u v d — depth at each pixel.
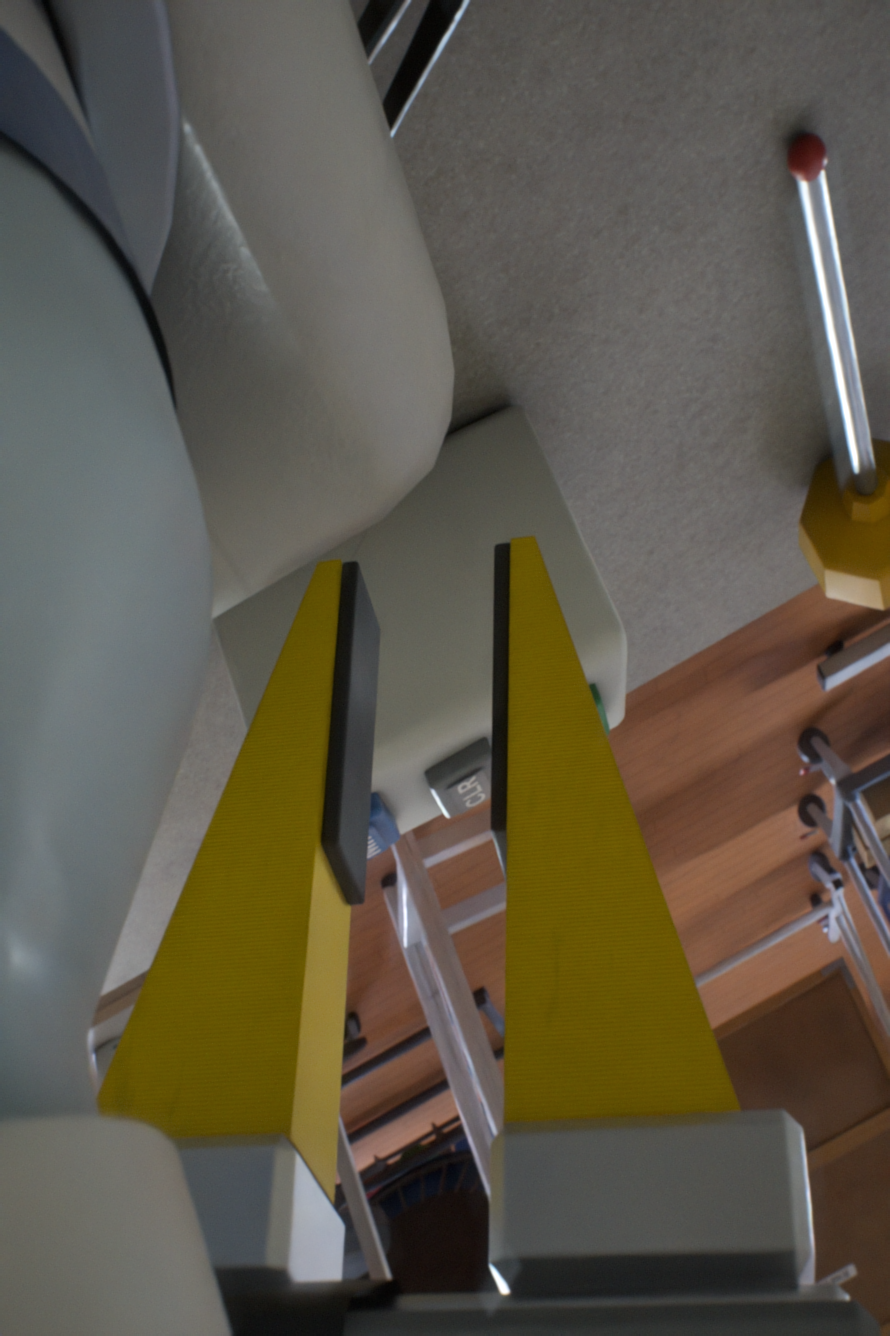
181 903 0.154
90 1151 0.052
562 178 0.310
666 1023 0.136
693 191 0.331
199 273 0.099
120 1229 0.051
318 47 0.095
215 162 0.093
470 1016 2.605
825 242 0.347
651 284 0.350
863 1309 0.109
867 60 0.322
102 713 0.061
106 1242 0.050
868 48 0.319
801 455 0.443
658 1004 0.138
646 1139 0.129
